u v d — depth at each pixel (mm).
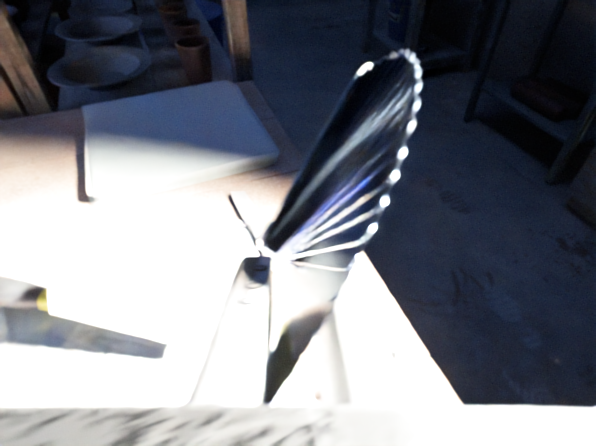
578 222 1708
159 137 716
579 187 1650
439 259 1569
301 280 107
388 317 466
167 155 676
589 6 2004
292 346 85
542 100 1901
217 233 566
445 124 2296
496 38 1983
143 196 630
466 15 2761
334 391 57
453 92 2576
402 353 351
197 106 797
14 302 459
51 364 429
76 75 1040
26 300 458
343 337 66
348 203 99
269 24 3551
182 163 659
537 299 1430
